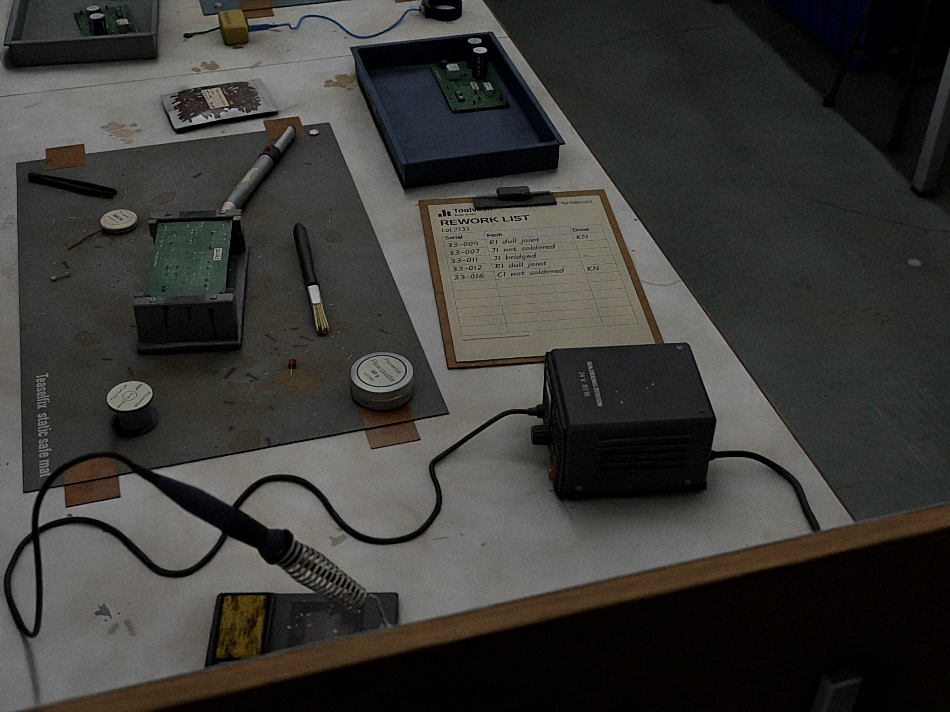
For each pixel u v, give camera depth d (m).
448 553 1.083
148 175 1.554
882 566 0.766
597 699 0.768
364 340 1.306
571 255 1.426
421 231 1.468
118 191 1.524
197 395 1.236
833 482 2.282
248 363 1.275
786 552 0.743
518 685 0.735
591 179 1.562
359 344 1.300
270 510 1.120
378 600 0.981
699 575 0.728
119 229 1.446
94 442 1.182
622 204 1.518
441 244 1.440
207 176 1.553
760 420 1.220
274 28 1.887
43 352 1.284
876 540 0.751
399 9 1.945
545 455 1.178
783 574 0.741
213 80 1.755
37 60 1.775
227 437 1.189
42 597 0.941
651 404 1.097
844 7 3.526
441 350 1.298
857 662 0.829
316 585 0.948
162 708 0.656
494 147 1.613
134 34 1.775
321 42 1.852
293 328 1.320
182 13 1.924
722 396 1.247
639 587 0.721
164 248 1.334
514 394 1.245
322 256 1.423
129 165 1.572
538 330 1.319
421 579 1.060
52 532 1.096
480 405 1.232
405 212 1.499
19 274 1.389
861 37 3.473
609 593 0.717
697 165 3.144
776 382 2.498
